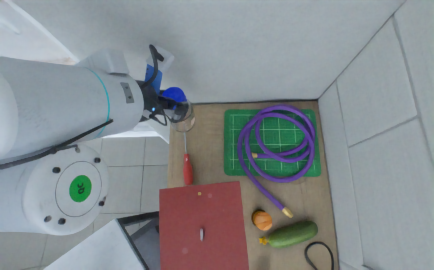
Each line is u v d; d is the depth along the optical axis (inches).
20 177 8.90
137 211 61.41
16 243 59.83
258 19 17.43
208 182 29.10
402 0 15.83
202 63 22.89
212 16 17.03
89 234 60.02
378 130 19.27
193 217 21.26
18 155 9.09
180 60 22.33
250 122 29.55
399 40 16.52
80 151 10.46
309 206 28.19
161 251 20.55
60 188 9.41
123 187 63.08
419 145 14.95
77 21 16.95
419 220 15.18
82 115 10.44
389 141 17.89
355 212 23.18
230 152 29.94
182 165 29.71
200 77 25.51
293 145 30.06
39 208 8.72
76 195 10.09
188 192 21.84
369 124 20.52
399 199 16.87
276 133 30.51
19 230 9.57
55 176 9.25
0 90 7.62
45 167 9.00
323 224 27.63
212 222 21.12
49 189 9.01
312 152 28.69
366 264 21.17
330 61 23.12
